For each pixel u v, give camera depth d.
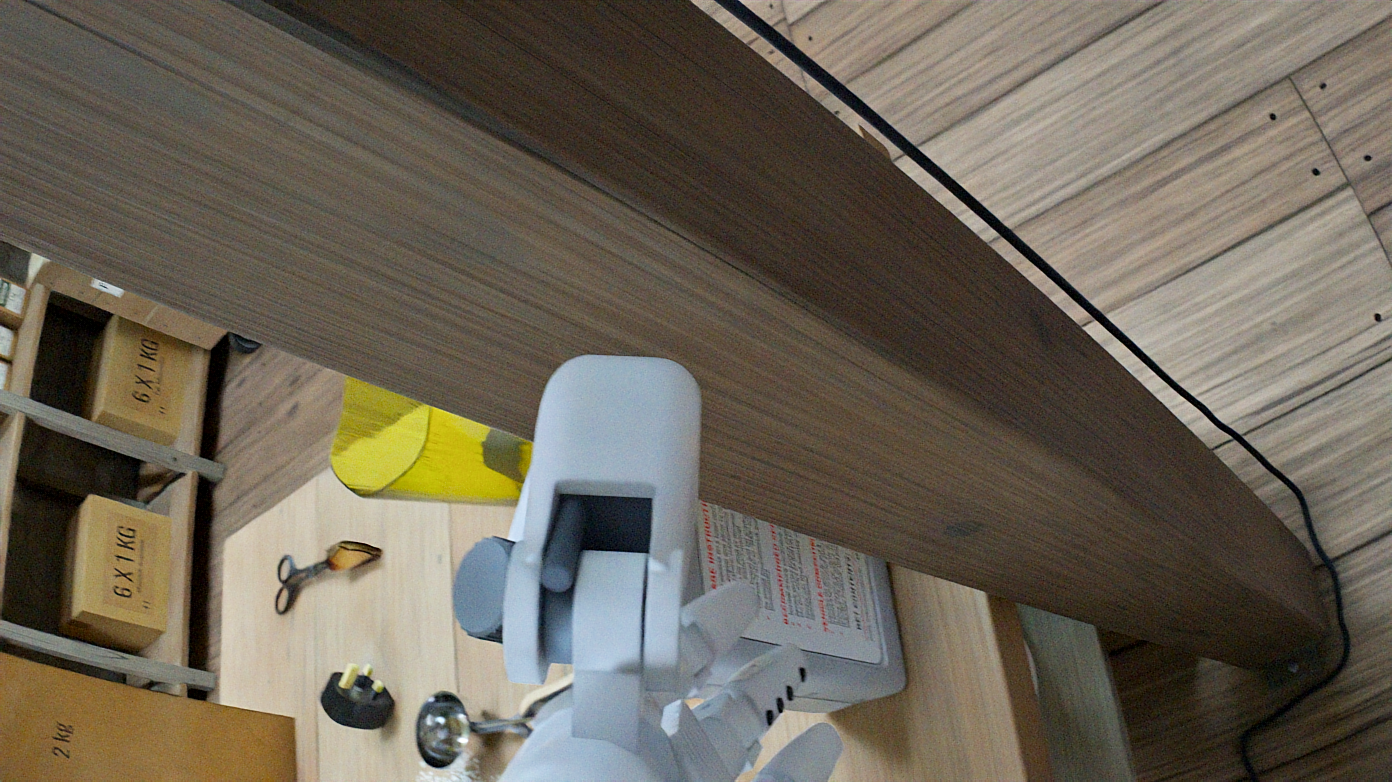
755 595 0.248
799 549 0.525
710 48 0.299
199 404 2.752
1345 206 1.029
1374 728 0.841
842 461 0.359
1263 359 1.057
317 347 0.262
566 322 0.267
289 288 0.239
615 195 0.229
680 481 0.117
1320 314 1.022
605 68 0.247
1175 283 1.159
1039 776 0.505
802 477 0.365
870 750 0.557
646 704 0.154
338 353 0.265
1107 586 0.551
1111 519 0.454
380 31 0.188
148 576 2.511
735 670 0.460
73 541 2.494
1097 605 0.583
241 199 0.211
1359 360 0.976
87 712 0.790
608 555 0.109
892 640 0.556
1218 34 1.202
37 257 2.313
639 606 0.104
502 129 0.208
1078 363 0.464
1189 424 1.098
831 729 0.244
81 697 0.792
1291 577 0.778
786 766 0.223
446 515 0.885
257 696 1.020
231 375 2.890
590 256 0.245
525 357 0.278
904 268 0.339
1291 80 1.118
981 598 0.545
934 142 1.467
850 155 0.347
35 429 2.724
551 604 0.105
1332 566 0.927
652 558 0.105
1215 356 1.099
